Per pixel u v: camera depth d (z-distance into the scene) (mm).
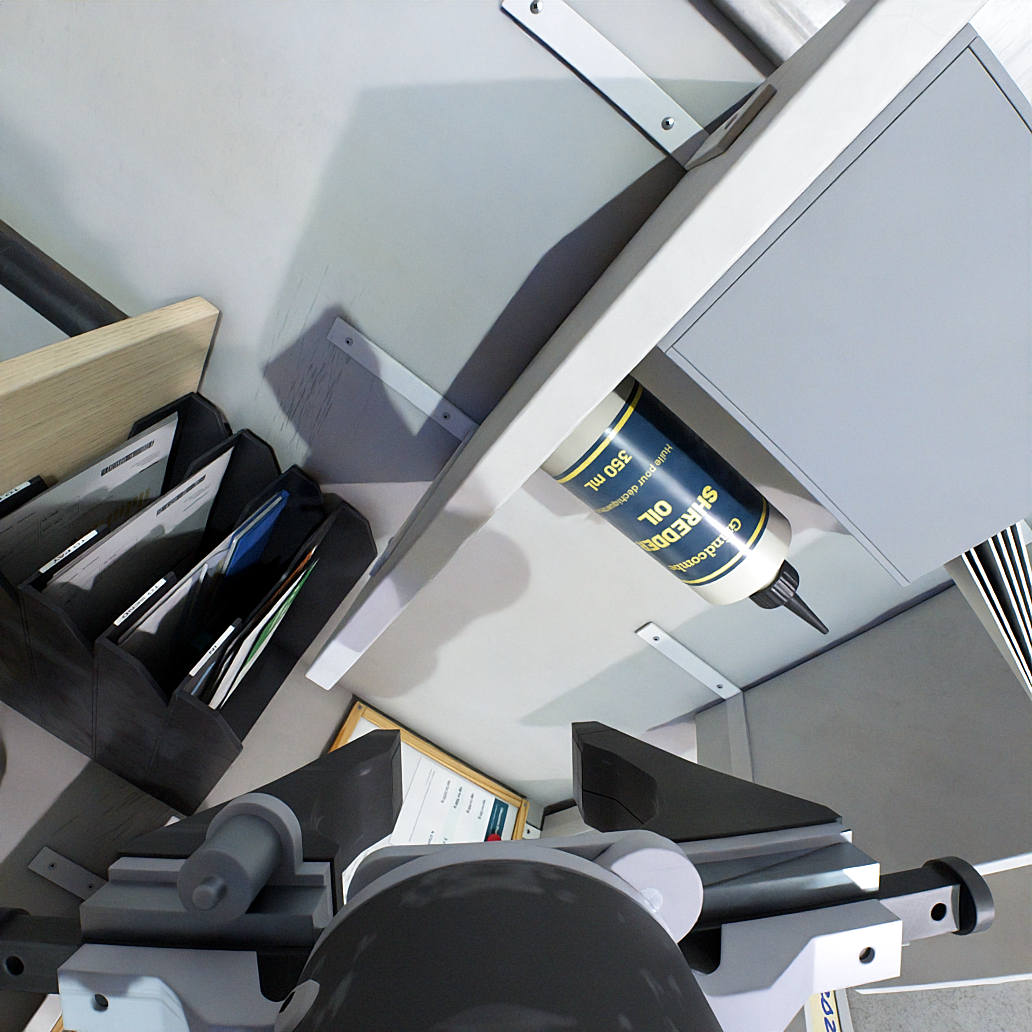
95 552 365
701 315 138
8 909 72
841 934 69
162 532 468
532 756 779
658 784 114
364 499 548
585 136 314
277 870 80
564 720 701
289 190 376
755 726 537
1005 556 171
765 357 139
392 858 67
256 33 313
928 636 430
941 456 142
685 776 117
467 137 330
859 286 123
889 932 70
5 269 376
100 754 485
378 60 311
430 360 437
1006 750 324
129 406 409
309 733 717
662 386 403
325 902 79
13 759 490
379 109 330
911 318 123
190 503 488
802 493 426
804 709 498
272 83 331
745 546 224
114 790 534
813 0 239
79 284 469
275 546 591
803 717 493
